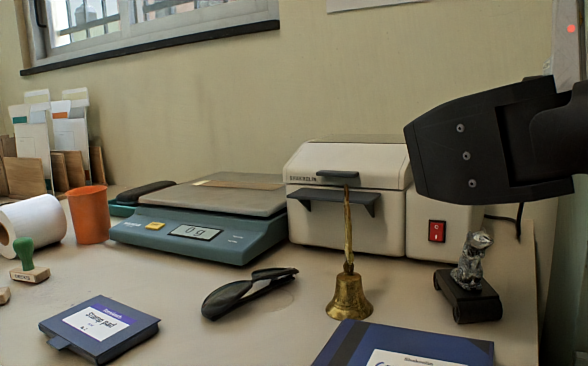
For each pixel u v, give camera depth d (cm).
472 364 33.9
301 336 43.2
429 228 55.6
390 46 80.6
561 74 28.7
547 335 67.5
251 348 41.5
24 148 111.1
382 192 58.1
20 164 111.6
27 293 55.6
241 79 99.1
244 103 100.2
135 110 119.0
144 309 50.4
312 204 63.9
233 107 102.1
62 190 115.5
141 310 50.1
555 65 28.8
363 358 36.2
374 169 58.5
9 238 67.4
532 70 69.4
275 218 66.9
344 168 60.7
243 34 96.1
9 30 143.3
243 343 42.5
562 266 57.7
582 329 41.8
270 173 101.3
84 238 74.4
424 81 79.1
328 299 50.7
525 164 28.0
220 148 106.9
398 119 83.4
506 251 60.4
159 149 117.7
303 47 89.6
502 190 29.2
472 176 30.7
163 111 113.7
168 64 109.0
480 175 30.2
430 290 50.9
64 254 70.3
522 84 26.9
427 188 34.5
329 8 84.2
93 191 79.3
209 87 104.2
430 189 34.2
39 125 108.6
